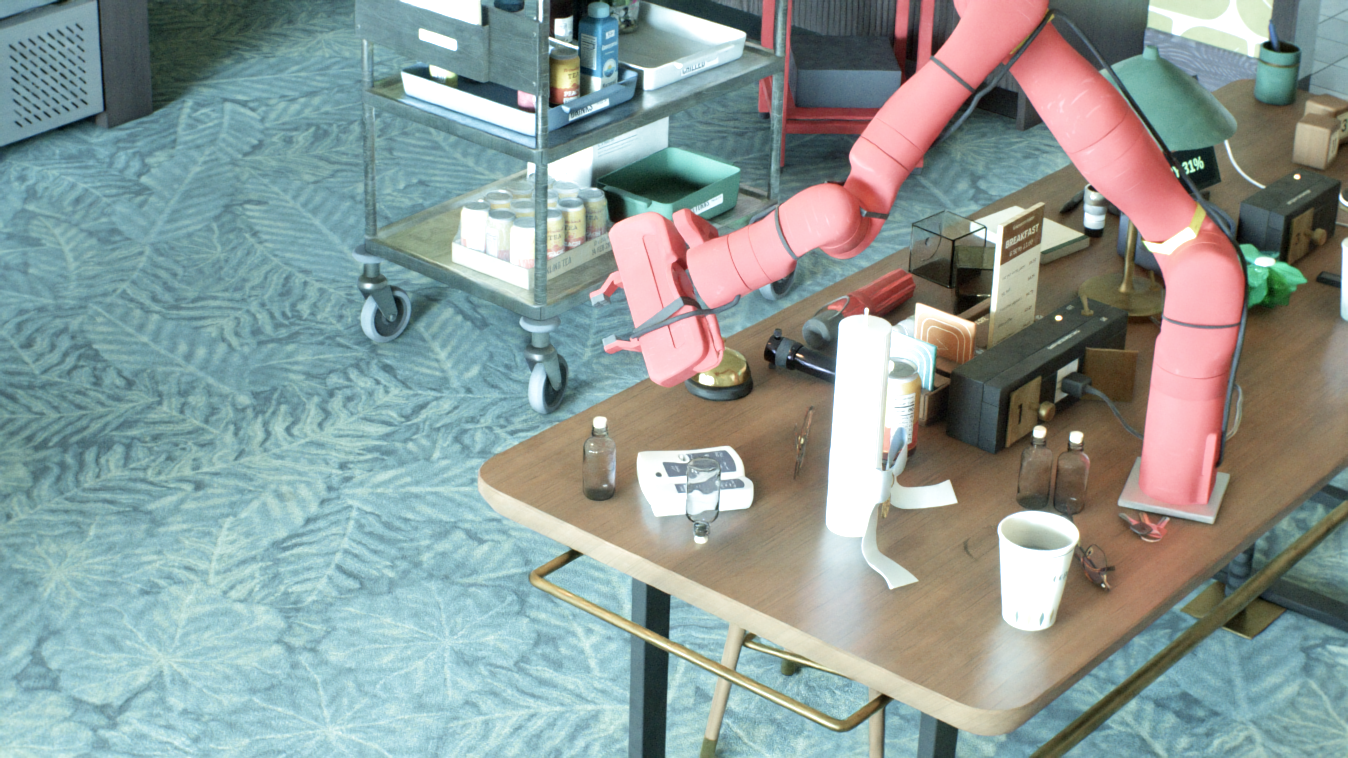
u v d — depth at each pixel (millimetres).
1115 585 2925
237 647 4394
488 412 5202
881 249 5985
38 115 6341
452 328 5545
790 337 3486
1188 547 3006
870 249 5983
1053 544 2856
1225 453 3220
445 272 5203
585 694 4301
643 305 2931
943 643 2808
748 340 3474
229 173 6296
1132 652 4456
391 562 4666
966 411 3207
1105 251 3777
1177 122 3390
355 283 5738
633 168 5548
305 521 4788
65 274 5742
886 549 2987
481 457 5032
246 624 4461
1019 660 2780
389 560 4672
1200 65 6972
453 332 5528
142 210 6078
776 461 3171
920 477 3144
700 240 2916
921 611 2866
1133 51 7040
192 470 4949
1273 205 3719
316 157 6401
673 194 5599
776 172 5549
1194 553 2994
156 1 7472
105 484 4888
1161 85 3413
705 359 2899
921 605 2878
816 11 7021
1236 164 4042
